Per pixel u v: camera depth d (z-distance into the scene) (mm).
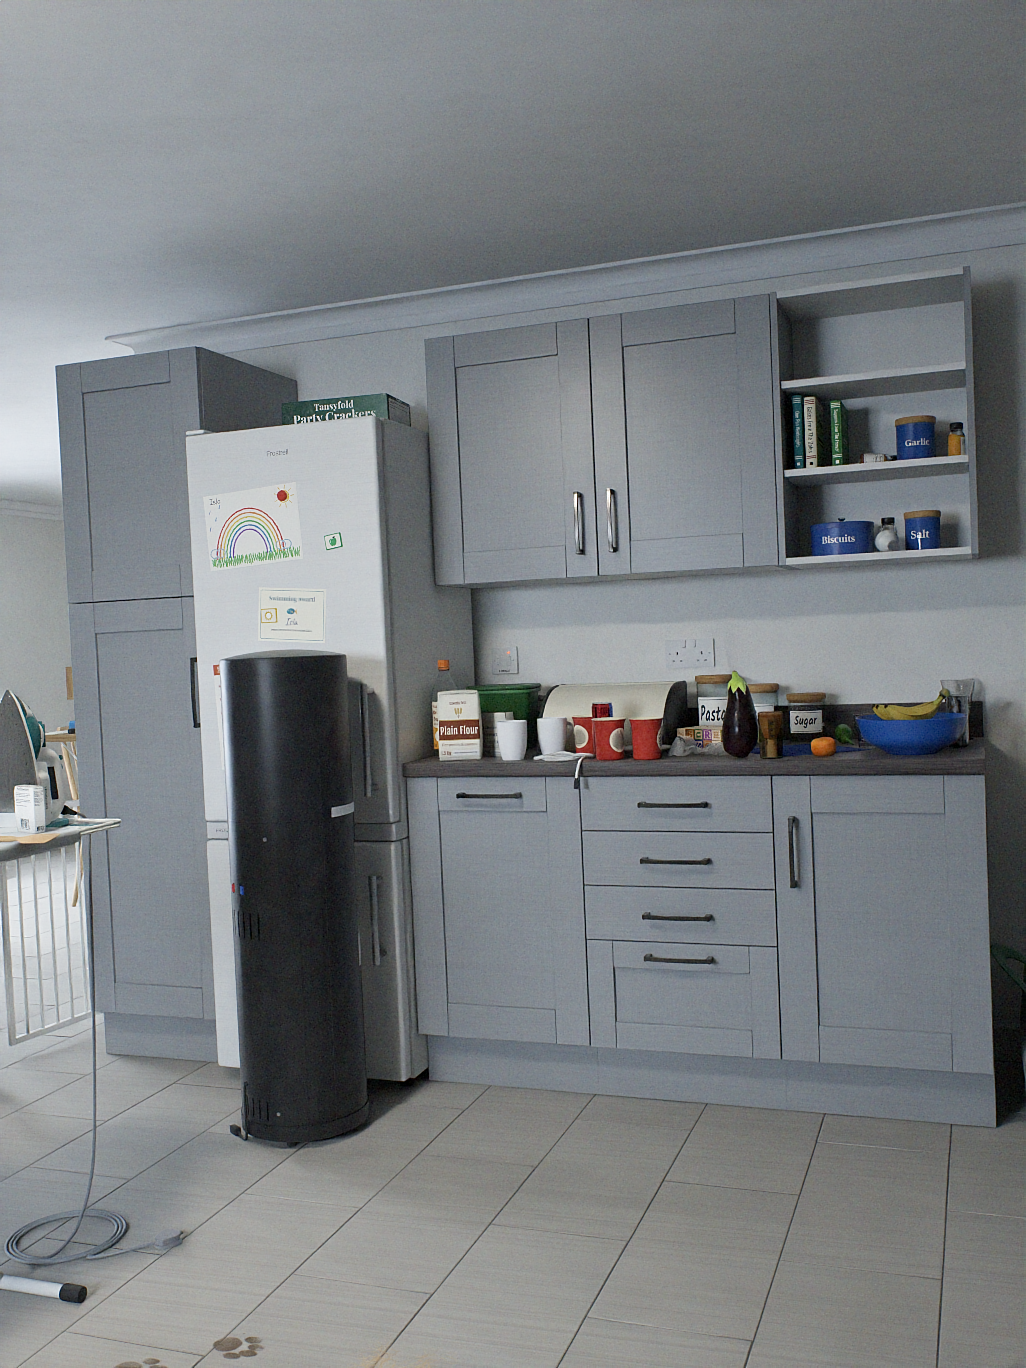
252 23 2243
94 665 3853
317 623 3489
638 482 3531
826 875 3152
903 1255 2491
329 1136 3165
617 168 3011
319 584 3483
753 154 2960
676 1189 2834
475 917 3479
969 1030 3045
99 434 3820
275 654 3139
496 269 3783
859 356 3584
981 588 3535
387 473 3472
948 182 3204
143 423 3765
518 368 3634
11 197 3029
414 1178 2950
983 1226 2597
